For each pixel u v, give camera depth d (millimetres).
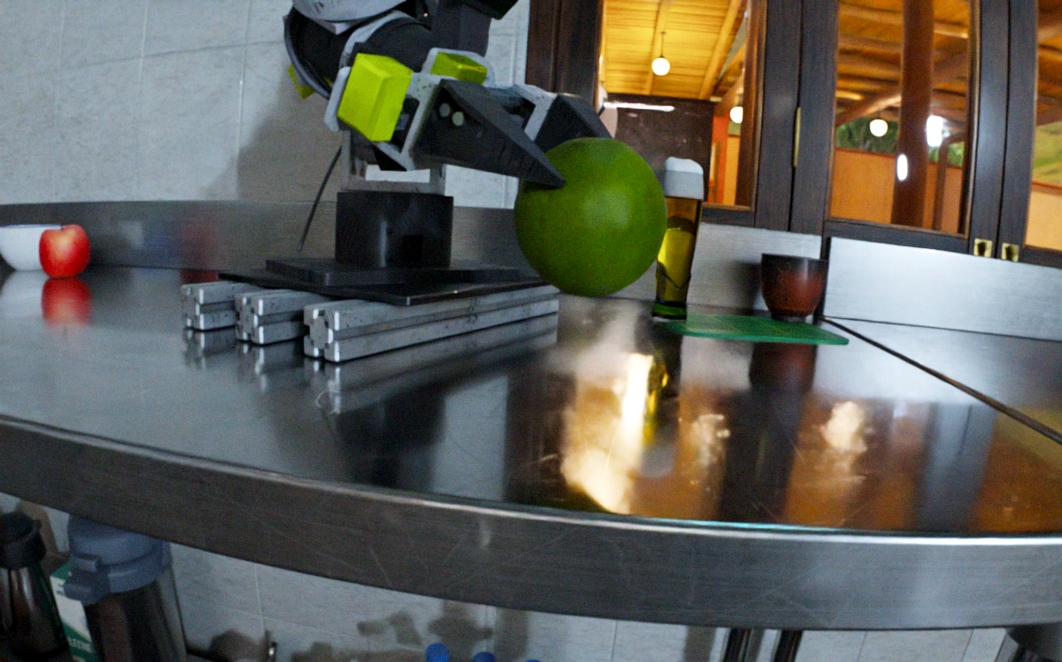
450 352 404
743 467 236
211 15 789
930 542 180
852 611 187
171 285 645
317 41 313
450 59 271
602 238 258
